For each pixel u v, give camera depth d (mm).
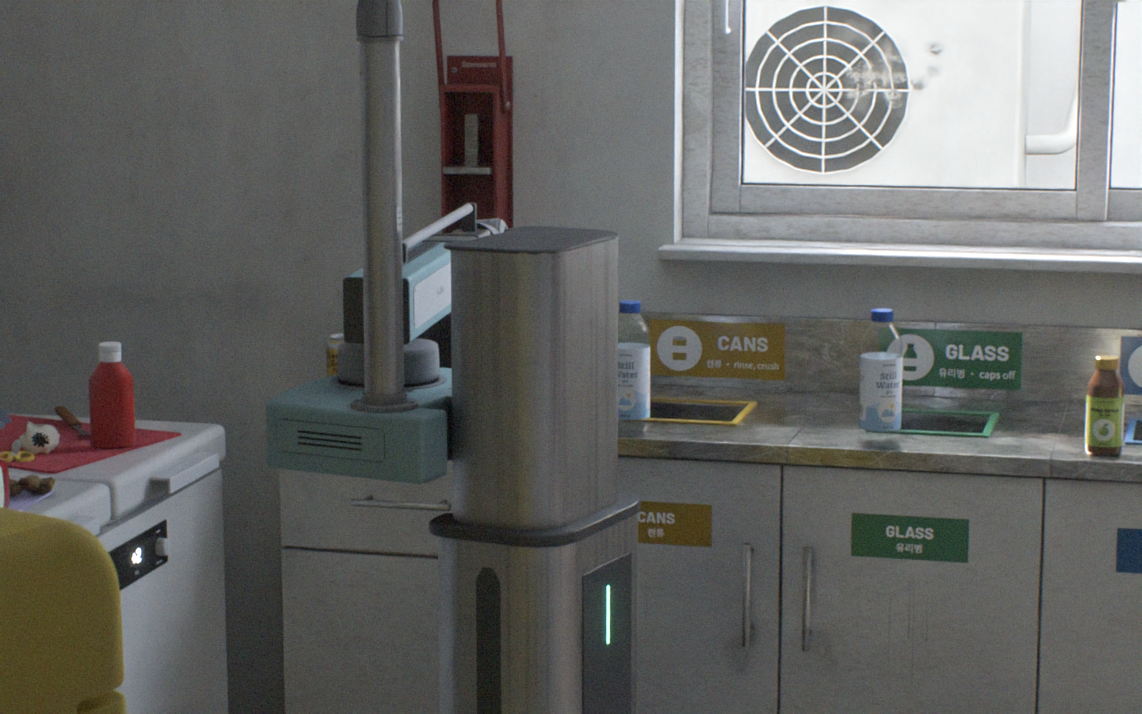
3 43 4815
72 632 1802
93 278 4846
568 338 3376
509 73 4533
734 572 4090
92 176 4810
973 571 3977
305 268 4718
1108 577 3918
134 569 3909
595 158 4522
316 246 4704
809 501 4033
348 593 4292
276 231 4722
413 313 3537
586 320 3418
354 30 4609
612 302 3483
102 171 4802
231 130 4712
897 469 3974
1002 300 4358
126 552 3877
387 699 4305
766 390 4482
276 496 4816
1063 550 3931
